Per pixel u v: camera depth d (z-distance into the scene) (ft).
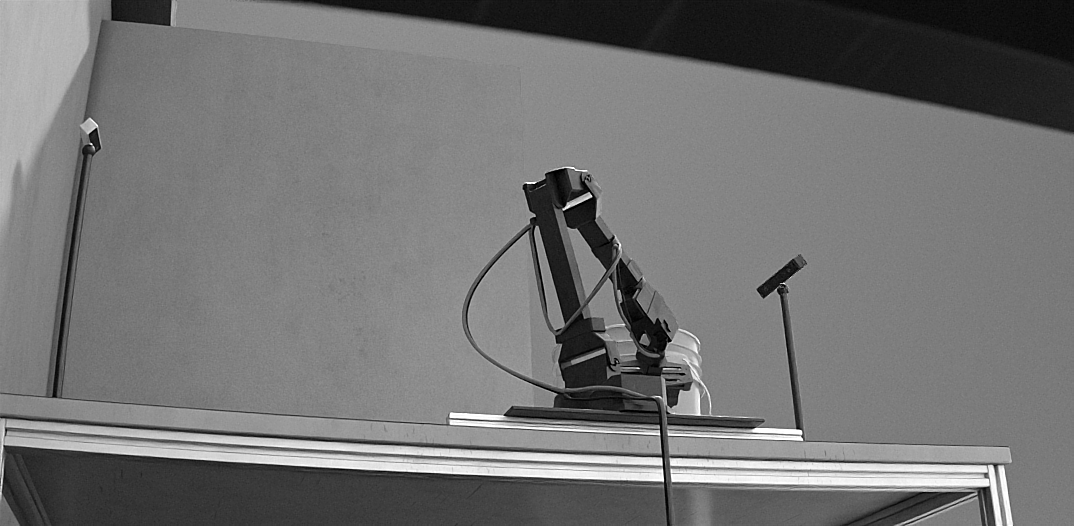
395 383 9.333
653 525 6.731
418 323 9.601
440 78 10.620
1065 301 42.769
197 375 8.843
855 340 48.003
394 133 10.240
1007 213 44.261
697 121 50.975
